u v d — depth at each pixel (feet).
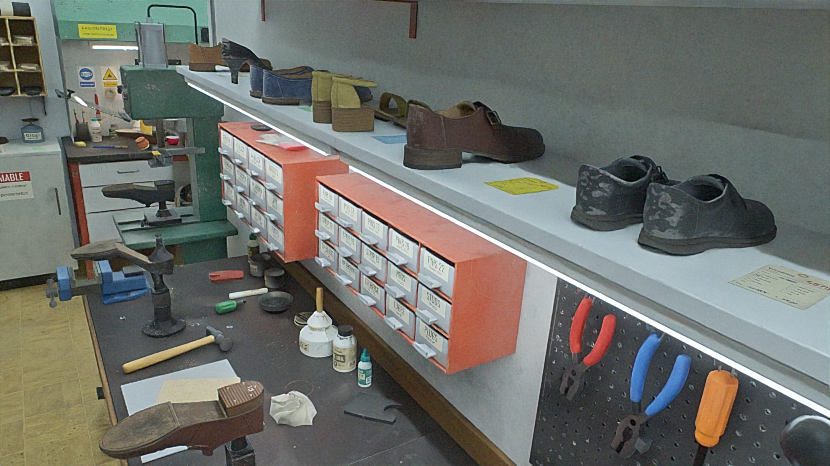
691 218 1.846
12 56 11.615
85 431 8.593
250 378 5.151
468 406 4.426
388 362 5.302
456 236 3.691
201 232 8.103
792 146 2.266
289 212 5.357
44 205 12.219
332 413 4.766
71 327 11.268
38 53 12.239
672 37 2.618
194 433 3.417
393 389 5.119
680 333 1.689
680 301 1.658
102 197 12.279
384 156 3.002
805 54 2.183
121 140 13.242
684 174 2.664
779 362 1.465
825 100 2.150
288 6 6.223
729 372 2.490
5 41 11.788
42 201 12.175
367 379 5.096
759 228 2.025
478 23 3.703
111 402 4.746
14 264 12.275
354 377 5.255
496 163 2.998
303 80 4.406
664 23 2.640
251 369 5.280
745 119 2.401
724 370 2.503
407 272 4.138
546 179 2.746
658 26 2.667
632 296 1.811
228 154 6.649
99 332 5.718
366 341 5.632
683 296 1.648
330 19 5.436
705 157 2.569
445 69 4.062
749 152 2.407
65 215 12.489
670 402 2.720
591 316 3.163
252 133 6.335
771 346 1.461
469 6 3.753
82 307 12.018
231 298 6.495
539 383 3.708
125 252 5.324
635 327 2.928
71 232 12.658
